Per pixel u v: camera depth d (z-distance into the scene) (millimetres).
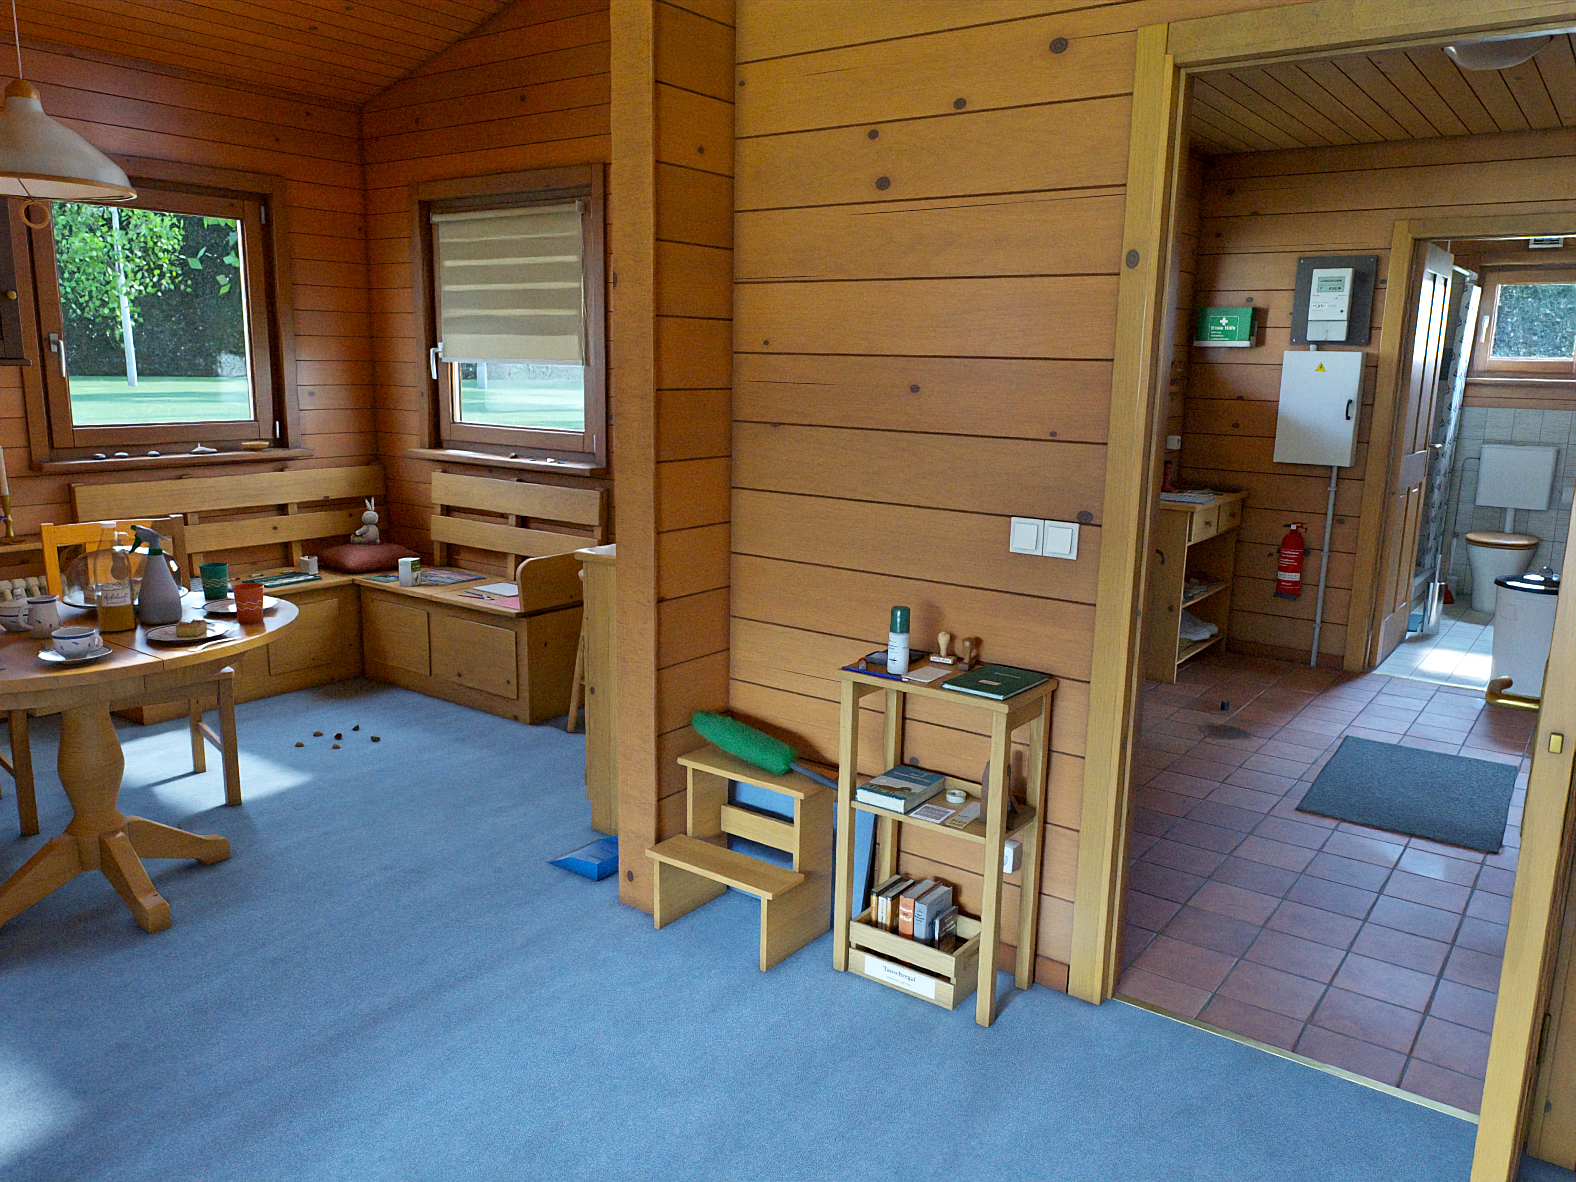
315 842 3464
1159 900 3206
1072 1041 2531
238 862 3319
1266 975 2824
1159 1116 2285
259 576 5081
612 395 4679
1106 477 2479
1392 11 2051
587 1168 2107
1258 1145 2206
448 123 5010
